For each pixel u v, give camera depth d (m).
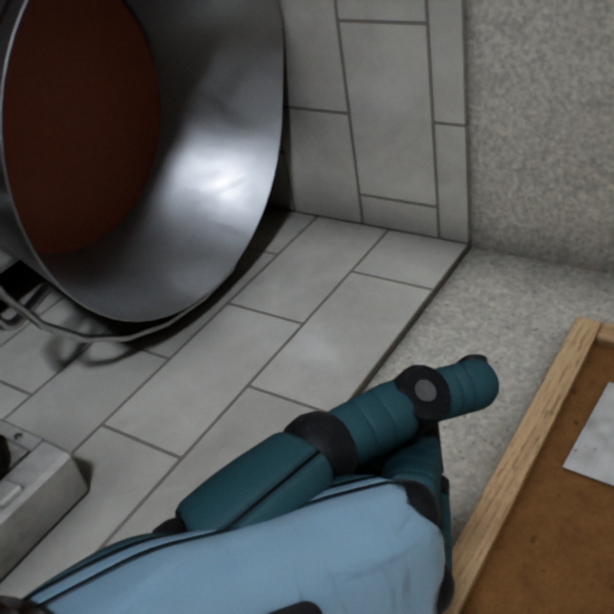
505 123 0.566
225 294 0.641
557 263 0.614
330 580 0.146
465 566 0.399
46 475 0.457
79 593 0.134
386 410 0.178
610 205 0.559
